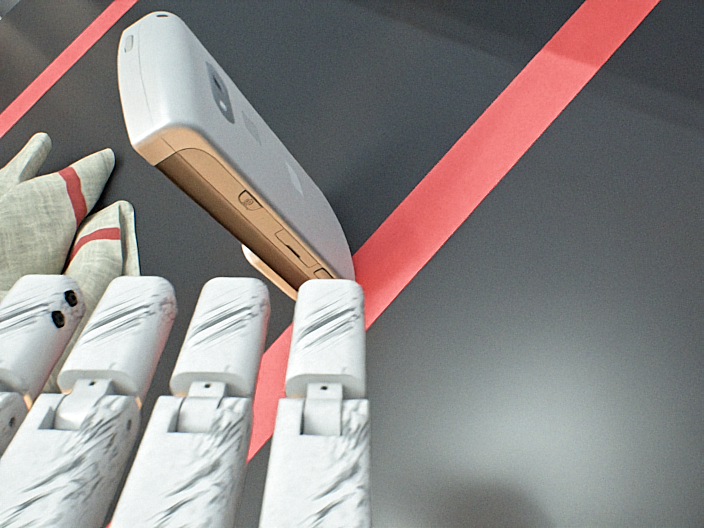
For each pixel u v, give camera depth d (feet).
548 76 0.872
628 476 0.592
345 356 0.343
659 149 0.745
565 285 0.713
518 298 0.730
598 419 0.628
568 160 0.792
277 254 0.697
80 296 0.410
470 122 0.892
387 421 0.724
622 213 0.726
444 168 0.870
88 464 0.280
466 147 0.872
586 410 0.637
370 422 0.733
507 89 0.892
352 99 1.024
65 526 0.254
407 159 0.909
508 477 0.638
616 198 0.738
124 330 0.359
